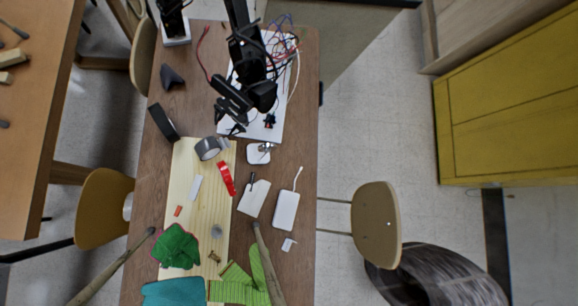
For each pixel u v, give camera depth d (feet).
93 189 1.865
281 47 1.964
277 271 1.695
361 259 4.030
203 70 1.944
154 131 1.861
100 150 4.336
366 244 1.863
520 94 3.028
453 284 2.500
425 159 4.309
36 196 1.822
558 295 3.081
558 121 2.632
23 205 1.769
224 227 1.737
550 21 2.740
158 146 1.842
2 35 2.003
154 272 1.694
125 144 4.353
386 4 2.089
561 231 3.115
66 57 2.025
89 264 4.018
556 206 3.189
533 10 2.905
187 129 1.863
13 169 1.814
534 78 2.883
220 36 1.995
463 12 3.675
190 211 1.755
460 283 2.499
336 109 4.461
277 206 1.719
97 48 4.670
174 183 1.788
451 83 4.062
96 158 4.312
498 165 3.241
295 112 1.886
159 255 1.701
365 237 1.884
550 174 2.675
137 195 1.781
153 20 4.206
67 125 4.414
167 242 1.662
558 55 2.657
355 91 4.521
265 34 1.861
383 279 3.589
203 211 1.755
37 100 1.904
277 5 2.262
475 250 4.050
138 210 1.764
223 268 1.683
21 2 2.056
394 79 4.562
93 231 1.907
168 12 1.639
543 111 2.777
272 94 1.192
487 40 3.516
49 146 1.919
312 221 1.751
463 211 4.158
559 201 3.161
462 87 3.854
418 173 4.267
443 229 4.108
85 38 4.707
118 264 1.010
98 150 4.336
